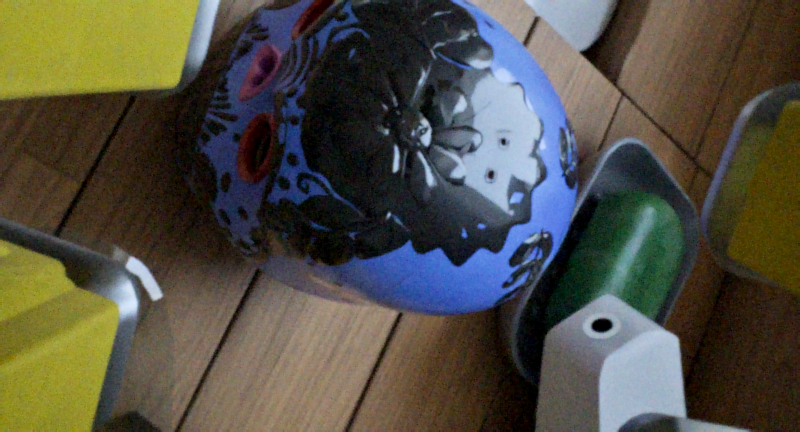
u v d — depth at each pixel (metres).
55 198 0.275
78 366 0.064
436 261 0.231
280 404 0.328
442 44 0.224
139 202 0.291
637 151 0.406
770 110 0.068
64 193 0.276
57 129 0.274
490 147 0.228
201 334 0.307
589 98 0.414
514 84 0.236
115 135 0.286
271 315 0.323
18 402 0.056
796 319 0.446
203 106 0.260
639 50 0.432
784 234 0.062
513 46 0.245
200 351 0.308
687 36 0.454
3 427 0.055
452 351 0.376
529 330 0.394
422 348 0.366
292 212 0.222
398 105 0.217
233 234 0.254
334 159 0.215
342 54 0.219
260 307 0.320
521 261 0.249
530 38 0.389
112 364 0.071
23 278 0.064
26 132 0.268
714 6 0.465
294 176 0.218
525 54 0.249
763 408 0.436
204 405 0.310
